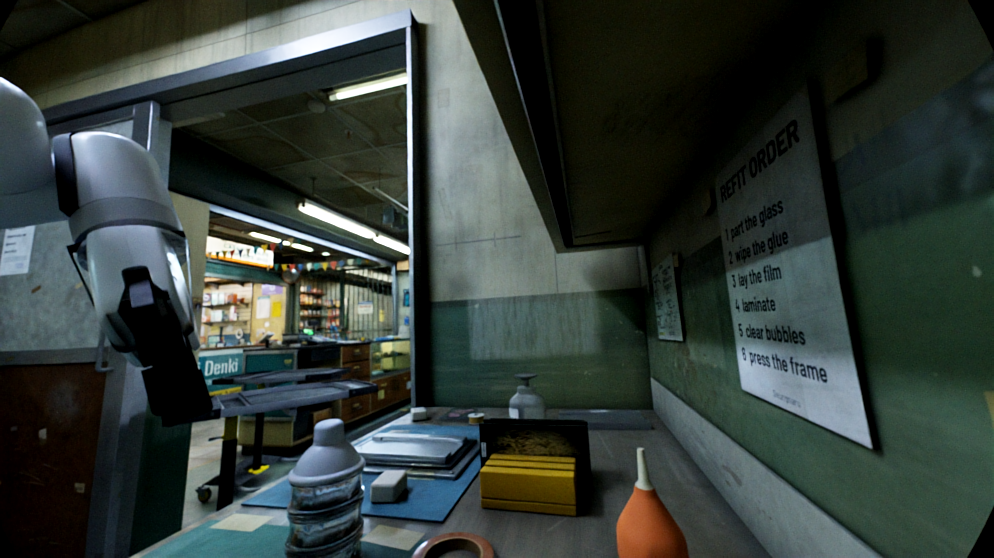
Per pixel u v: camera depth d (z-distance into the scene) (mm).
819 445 265
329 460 339
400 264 6013
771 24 246
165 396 279
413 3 1311
